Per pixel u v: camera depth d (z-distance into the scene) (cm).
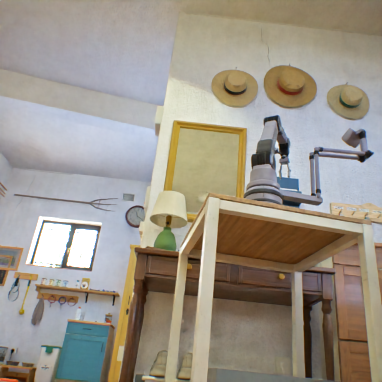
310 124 294.9
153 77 420.1
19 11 357.9
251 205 125.2
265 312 231.0
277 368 213.9
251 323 227.7
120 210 621.1
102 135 532.8
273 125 186.7
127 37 373.6
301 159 280.4
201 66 314.4
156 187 263.5
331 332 189.5
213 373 113.9
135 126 444.7
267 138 176.8
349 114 300.3
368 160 283.5
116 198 621.2
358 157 180.4
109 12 349.6
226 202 123.8
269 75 313.2
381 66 326.3
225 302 232.2
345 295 210.3
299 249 160.8
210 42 326.9
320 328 226.1
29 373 487.6
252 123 292.1
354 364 195.1
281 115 297.1
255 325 227.4
